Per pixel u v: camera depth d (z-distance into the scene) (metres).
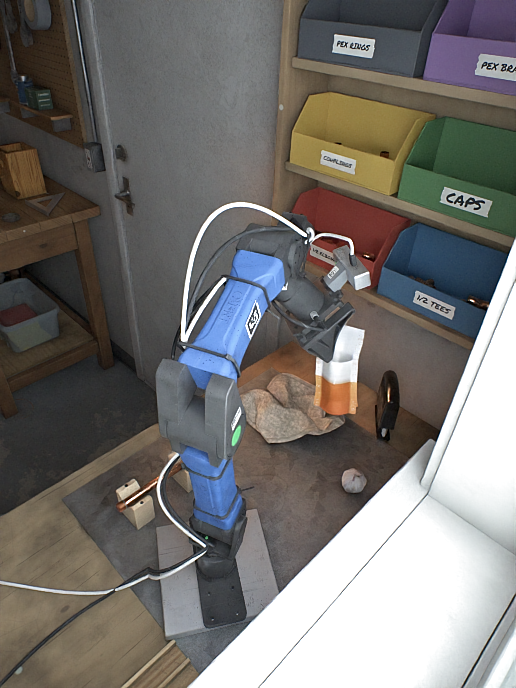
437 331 0.970
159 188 1.731
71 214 2.013
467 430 0.567
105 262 2.304
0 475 2.053
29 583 0.833
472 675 0.482
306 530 0.929
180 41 1.359
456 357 1.142
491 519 0.597
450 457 0.602
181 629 0.766
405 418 1.176
